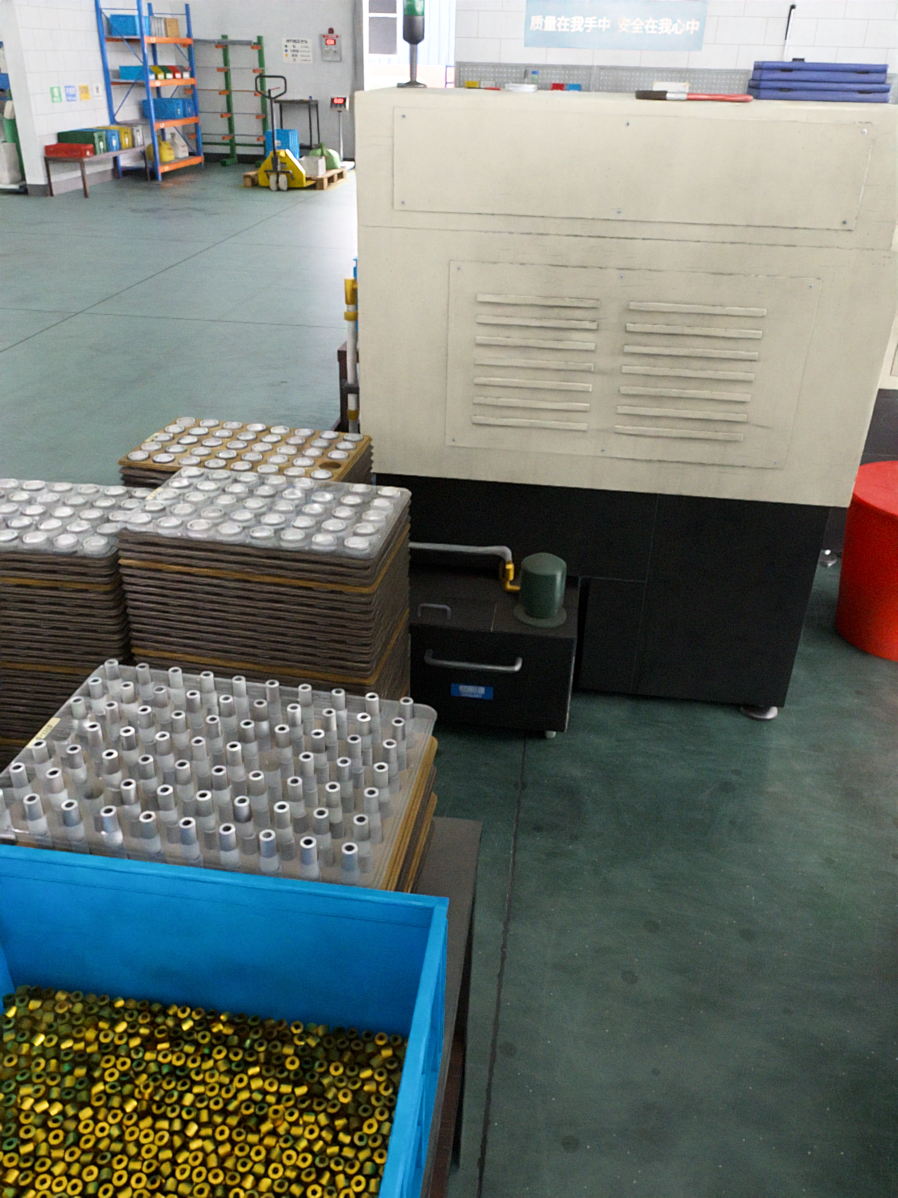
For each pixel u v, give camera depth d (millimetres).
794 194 1909
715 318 2040
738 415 2124
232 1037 887
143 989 922
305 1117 823
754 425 2137
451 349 2147
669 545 2332
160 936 882
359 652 1695
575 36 8307
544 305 2075
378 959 858
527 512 2340
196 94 13108
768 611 2380
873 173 1875
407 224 2036
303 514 1715
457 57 8504
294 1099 836
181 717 1033
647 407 2150
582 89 8462
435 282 2085
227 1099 838
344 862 870
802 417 2118
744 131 1868
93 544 1714
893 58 8078
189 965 896
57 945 908
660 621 2434
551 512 2332
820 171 1883
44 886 871
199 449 2014
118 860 853
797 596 2351
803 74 2038
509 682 2313
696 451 2183
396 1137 641
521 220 2002
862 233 1928
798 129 1854
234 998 910
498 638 2258
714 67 8280
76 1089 843
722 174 1909
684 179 1922
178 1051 876
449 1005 966
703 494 2233
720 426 2149
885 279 1963
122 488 1907
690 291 2021
